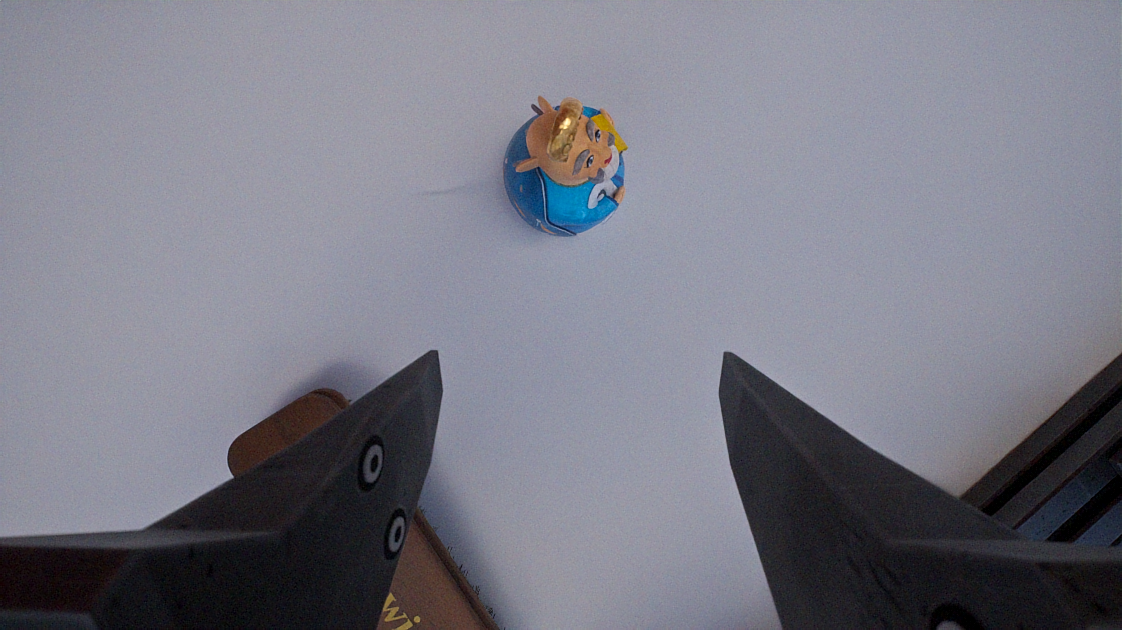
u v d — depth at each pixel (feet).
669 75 1.025
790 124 1.038
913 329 1.065
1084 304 1.076
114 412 1.012
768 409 0.329
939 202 1.056
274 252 1.011
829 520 0.270
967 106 1.050
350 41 1.000
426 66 1.007
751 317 1.051
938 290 1.063
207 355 1.014
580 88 1.020
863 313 1.059
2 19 0.974
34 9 0.975
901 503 0.252
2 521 1.013
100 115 0.988
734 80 1.030
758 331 1.053
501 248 1.027
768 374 1.057
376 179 1.013
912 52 1.041
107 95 0.987
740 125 1.034
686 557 1.067
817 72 1.036
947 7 1.040
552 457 1.048
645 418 1.052
